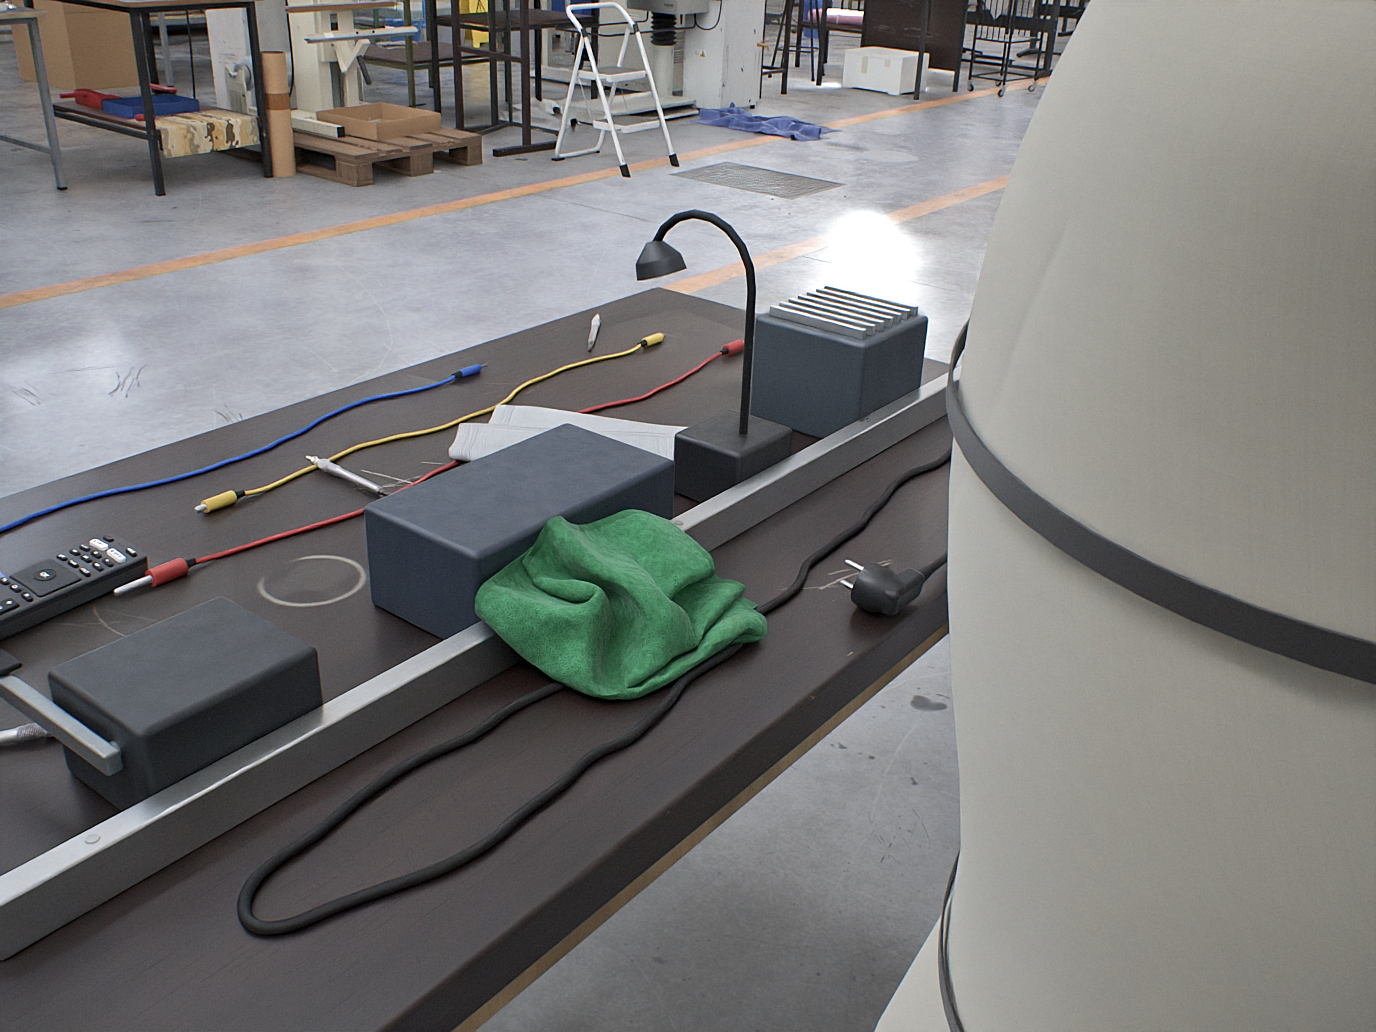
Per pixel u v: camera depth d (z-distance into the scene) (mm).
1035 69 10479
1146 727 287
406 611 953
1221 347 228
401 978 655
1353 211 195
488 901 706
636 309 1667
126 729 713
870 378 1261
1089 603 287
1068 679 304
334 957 666
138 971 653
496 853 741
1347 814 263
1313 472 228
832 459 1204
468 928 688
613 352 1515
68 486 1142
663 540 969
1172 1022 332
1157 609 270
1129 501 264
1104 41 252
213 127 5792
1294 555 240
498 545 897
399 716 835
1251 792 274
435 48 7581
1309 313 210
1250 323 220
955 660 390
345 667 905
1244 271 216
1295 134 197
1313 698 254
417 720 852
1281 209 204
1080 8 11366
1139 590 267
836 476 1220
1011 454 304
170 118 5840
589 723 857
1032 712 323
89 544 997
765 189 6303
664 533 977
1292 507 234
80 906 681
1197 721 274
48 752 807
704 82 8146
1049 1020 378
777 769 980
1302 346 215
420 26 9994
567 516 947
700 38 8056
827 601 1013
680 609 913
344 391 1371
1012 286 295
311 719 790
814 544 1099
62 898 671
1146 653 278
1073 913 341
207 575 1012
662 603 900
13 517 1086
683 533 999
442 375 1425
